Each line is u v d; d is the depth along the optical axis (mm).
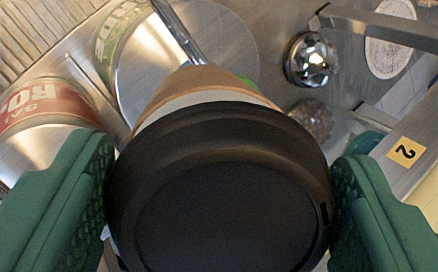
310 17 481
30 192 69
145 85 247
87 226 83
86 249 85
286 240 93
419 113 253
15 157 221
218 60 265
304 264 95
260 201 86
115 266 353
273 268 97
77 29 338
